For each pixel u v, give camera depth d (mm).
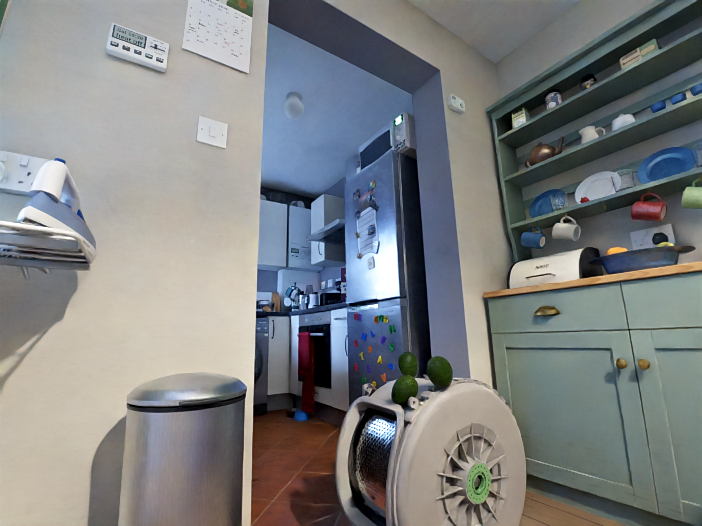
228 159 1026
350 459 1012
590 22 1701
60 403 703
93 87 852
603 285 1181
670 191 1329
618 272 1217
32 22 799
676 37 1392
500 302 1520
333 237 3189
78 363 734
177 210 915
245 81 1111
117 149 859
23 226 454
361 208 2213
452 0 1755
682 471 957
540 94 1710
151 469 578
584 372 1211
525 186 1912
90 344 753
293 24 1506
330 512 1245
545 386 1323
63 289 744
